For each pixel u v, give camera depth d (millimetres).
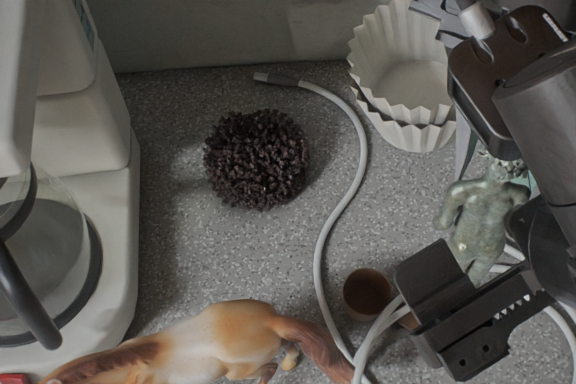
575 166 306
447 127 803
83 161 842
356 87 831
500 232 580
